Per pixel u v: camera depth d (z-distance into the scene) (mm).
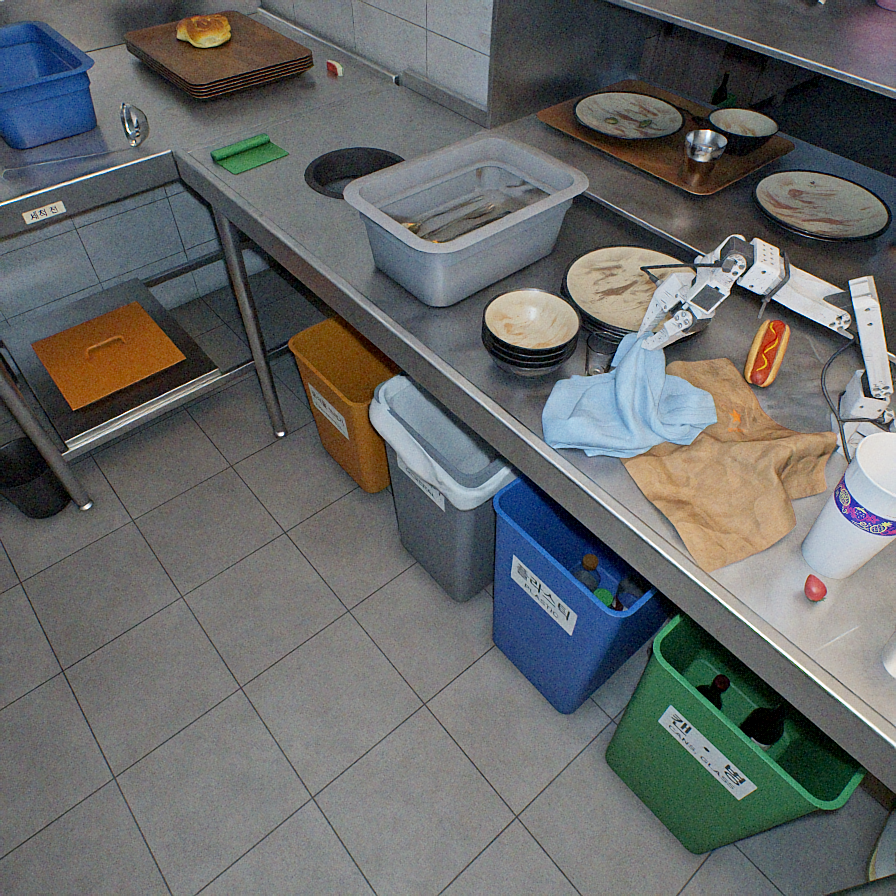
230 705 1491
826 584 748
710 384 910
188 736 1446
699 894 1270
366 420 1614
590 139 1333
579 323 903
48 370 1843
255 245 2388
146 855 1297
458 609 1655
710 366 931
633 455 851
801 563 765
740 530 790
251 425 2047
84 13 1708
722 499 808
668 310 795
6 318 2050
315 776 1398
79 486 1768
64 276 2092
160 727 1457
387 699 1506
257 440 2007
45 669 1537
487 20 1360
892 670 673
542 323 962
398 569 1726
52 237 1999
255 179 1325
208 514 1828
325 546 1768
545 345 938
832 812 1366
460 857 1305
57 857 1291
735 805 1056
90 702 1489
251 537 1782
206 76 1569
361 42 1713
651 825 1347
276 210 1249
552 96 1430
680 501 813
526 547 1167
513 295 953
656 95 1467
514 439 879
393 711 1489
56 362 1865
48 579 1689
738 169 1262
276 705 1493
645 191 1215
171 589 1677
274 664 1555
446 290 1032
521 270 1135
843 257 1086
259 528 1801
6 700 1488
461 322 1041
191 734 1449
